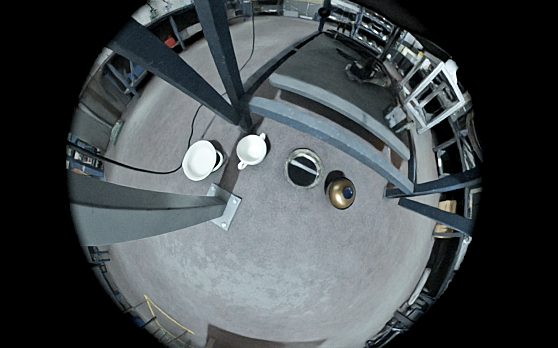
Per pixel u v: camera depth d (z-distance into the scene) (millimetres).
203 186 431
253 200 422
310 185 428
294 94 547
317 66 351
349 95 311
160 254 330
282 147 472
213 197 378
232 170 448
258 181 439
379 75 397
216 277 333
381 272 309
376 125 285
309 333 203
